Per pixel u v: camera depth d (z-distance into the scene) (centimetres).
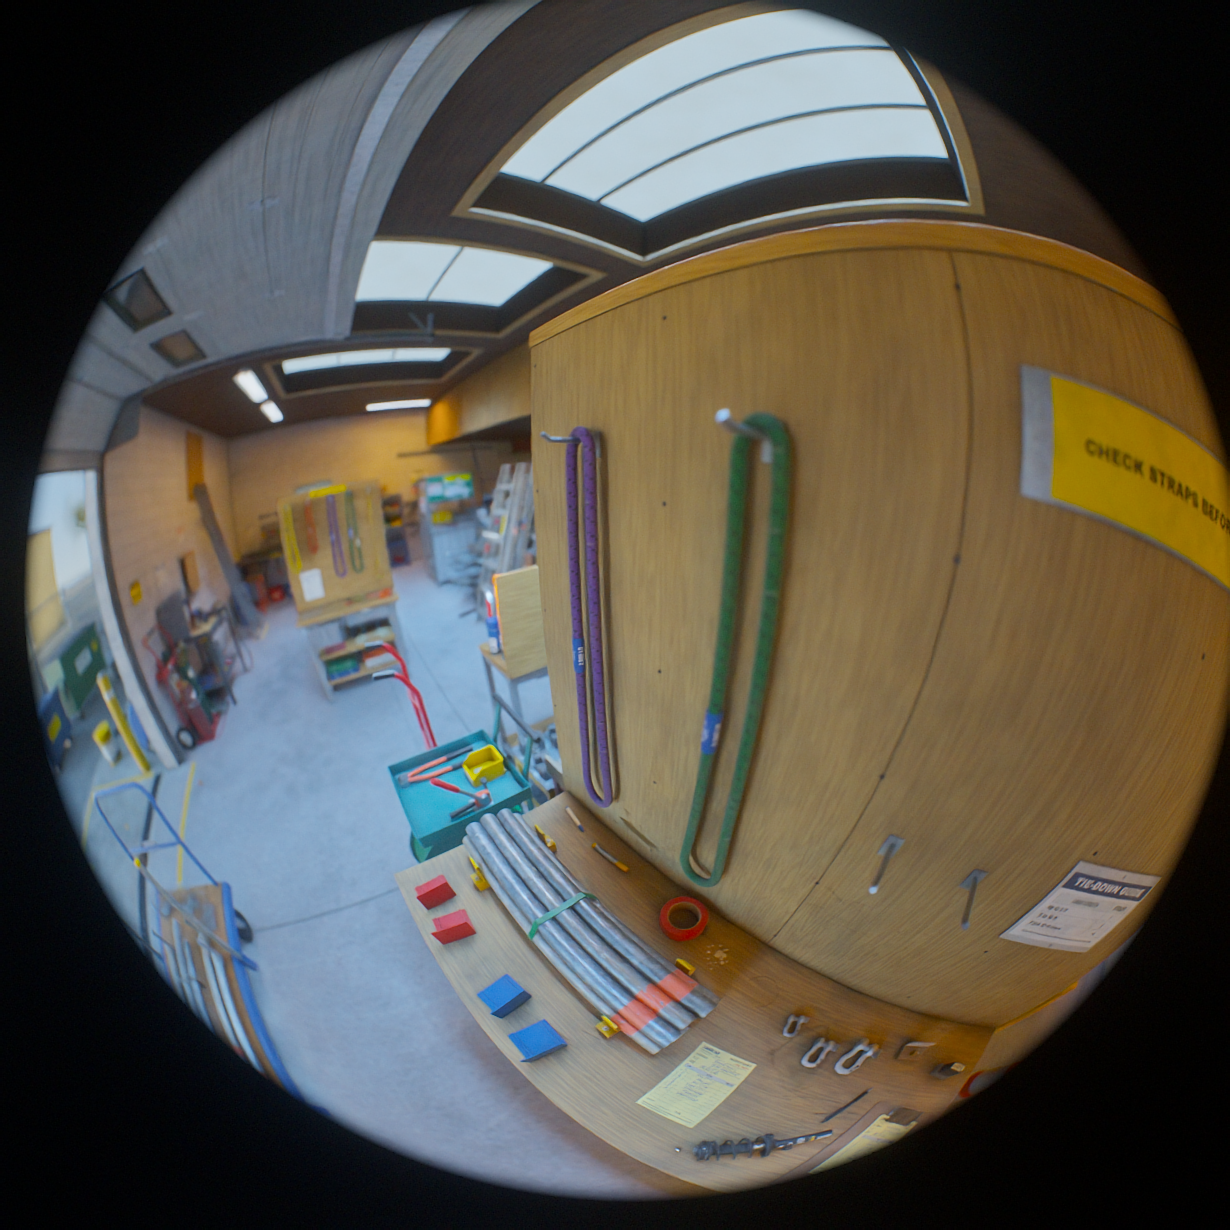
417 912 63.9
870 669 38.5
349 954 82.1
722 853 58.7
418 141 47.0
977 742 28.6
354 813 168.5
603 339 56.6
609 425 60.9
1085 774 16.2
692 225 150.5
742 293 37.1
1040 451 18.9
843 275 27.5
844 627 40.2
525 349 352.2
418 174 68.1
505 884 69.0
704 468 49.6
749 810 57.5
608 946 56.2
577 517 68.4
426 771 124.2
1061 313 10.7
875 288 25.7
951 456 26.7
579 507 72.4
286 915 83.4
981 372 21.3
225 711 215.1
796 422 38.4
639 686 71.8
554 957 54.4
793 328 34.5
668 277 43.2
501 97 36.2
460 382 503.3
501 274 235.8
